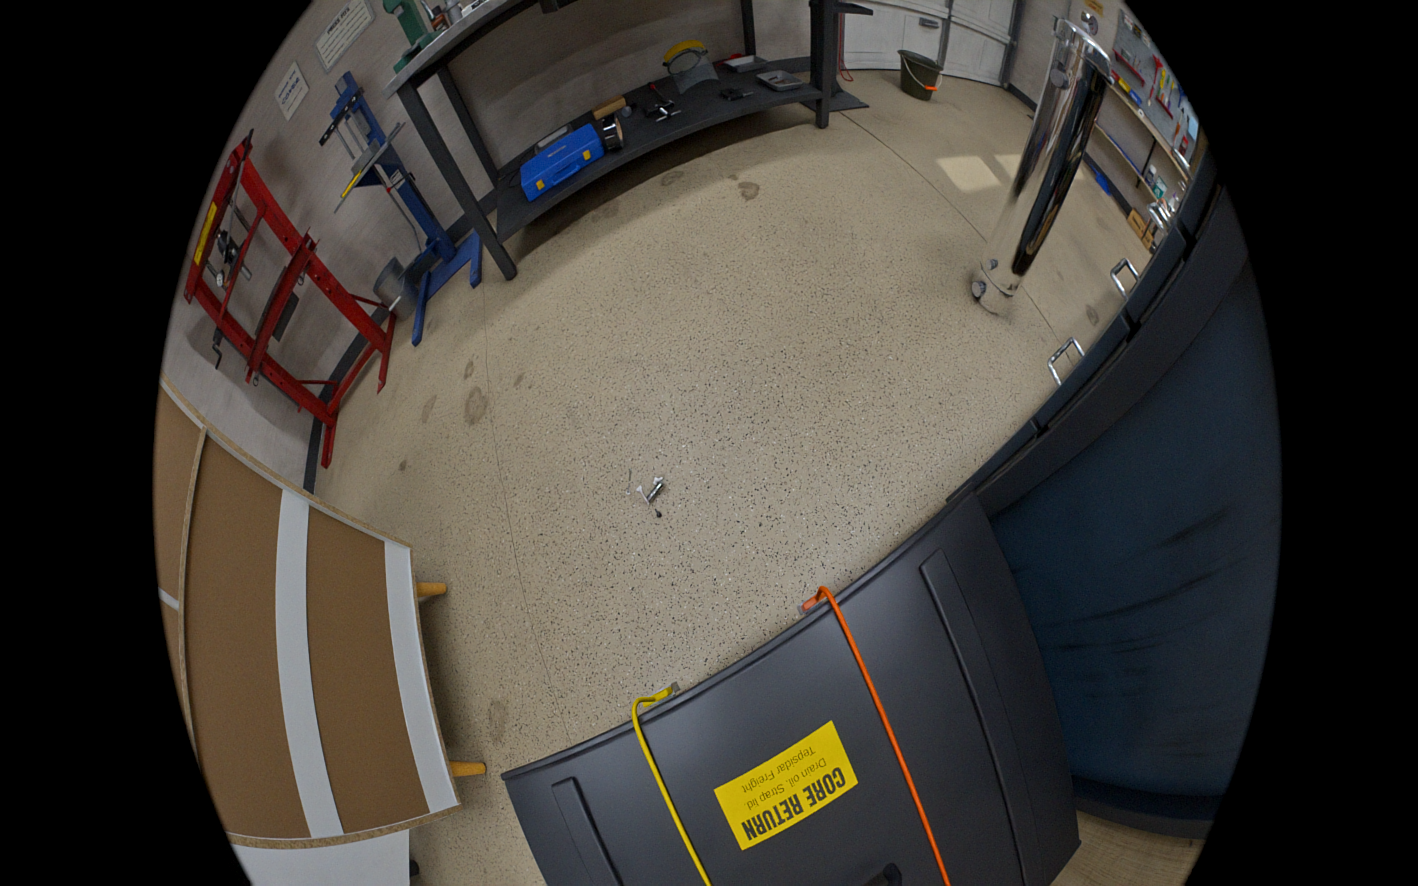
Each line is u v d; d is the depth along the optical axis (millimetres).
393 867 407
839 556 759
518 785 360
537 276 1167
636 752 364
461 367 1101
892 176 1118
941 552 373
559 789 348
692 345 961
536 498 895
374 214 960
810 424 853
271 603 237
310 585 360
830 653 371
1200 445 83
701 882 308
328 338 1143
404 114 727
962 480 763
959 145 1204
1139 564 192
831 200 1088
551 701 742
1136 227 964
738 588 769
